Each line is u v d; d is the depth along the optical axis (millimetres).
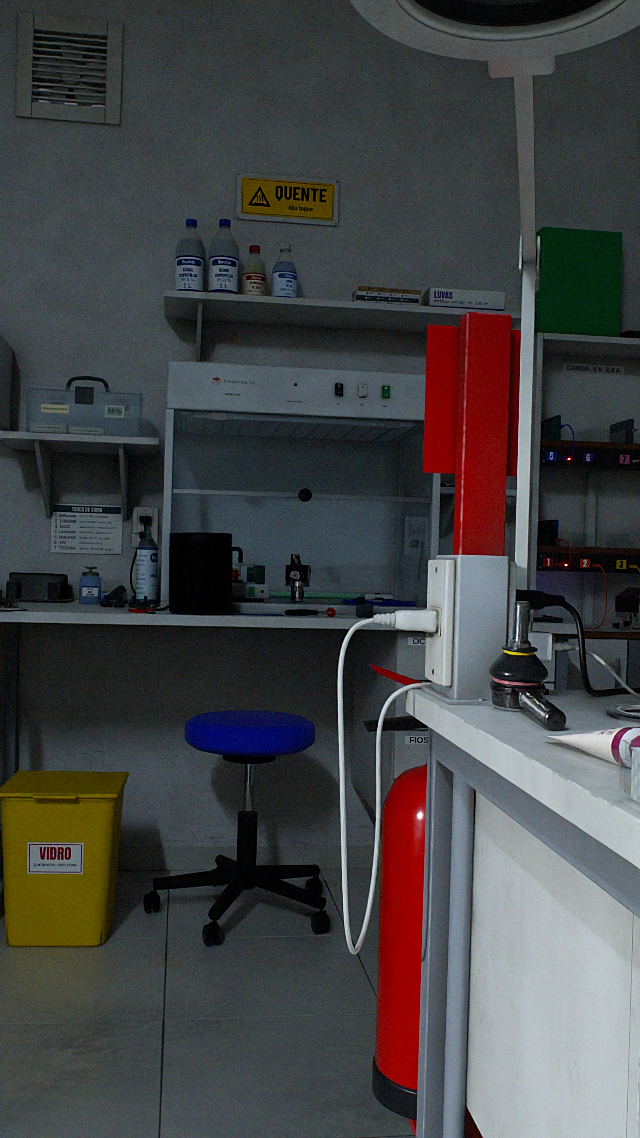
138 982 2269
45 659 3040
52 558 3040
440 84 3178
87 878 2451
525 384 1043
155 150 3068
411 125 3168
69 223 3037
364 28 3146
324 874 3098
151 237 3068
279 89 3114
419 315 2947
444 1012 1045
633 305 3266
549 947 807
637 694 1010
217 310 2958
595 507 3222
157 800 3086
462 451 1101
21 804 2429
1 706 3025
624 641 2934
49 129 3027
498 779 833
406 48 3163
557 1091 782
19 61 3003
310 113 3127
